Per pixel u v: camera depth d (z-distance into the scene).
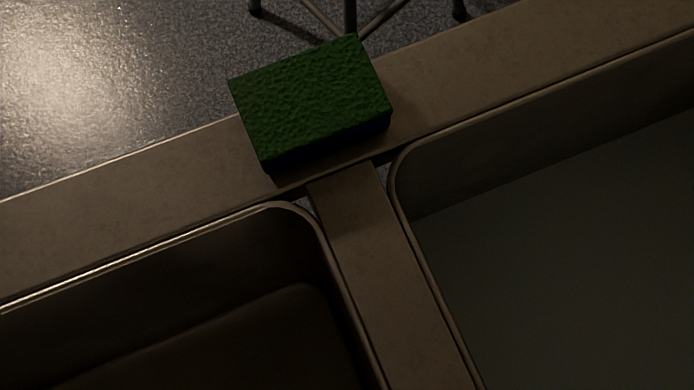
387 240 0.516
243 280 0.670
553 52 0.556
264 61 1.544
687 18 0.561
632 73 0.582
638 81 0.606
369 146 0.537
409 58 0.558
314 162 0.535
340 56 0.523
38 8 1.587
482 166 0.647
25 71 1.545
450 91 0.549
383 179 1.462
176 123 1.506
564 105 0.586
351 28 1.282
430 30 1.557
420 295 0.504
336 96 0.514
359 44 0.525
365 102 0.512
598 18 0.563
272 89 0.516
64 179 0.534
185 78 1.535
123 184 0.532
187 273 0.587
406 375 0.489
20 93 1.531
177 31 1.567
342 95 0.514
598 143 0.734
